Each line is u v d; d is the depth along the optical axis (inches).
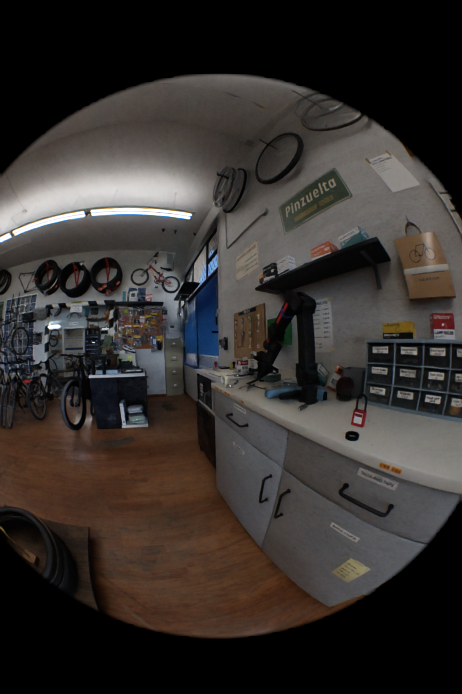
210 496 40.82
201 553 20.71
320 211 26.66
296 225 34.54
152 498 37.76
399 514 3.76
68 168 24.82
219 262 81.35
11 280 76.68
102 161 32.66
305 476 14.95
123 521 26.46
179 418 102.82
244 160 47.99
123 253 129.35
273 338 32.39
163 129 24.59
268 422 21.83
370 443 9.72
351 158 11.53
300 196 30.17
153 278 142.75
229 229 69.12
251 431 25.66
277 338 32.50
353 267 22.90
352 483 9.57
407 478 4.69
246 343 60.98
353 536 6.64
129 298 128.36
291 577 9.98
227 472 34.27
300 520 13.85
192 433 83.40
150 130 23.34
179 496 40.13
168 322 175.51
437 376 8.32
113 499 33.49
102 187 51.49
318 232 29.29
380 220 14.97
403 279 15.02
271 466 20.65
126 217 86.11
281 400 24.83
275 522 17.94
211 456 52.44
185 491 42.58
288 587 8.52
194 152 42.56
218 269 81.49
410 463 5.17
